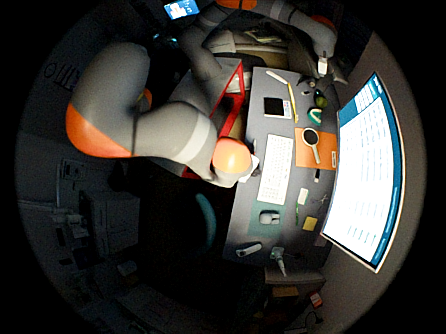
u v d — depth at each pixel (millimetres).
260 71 747
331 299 204
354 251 138
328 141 578
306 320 217
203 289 1287
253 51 1657
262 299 432
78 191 875
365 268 140
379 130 132
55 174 531
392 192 77
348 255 305
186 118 216
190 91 839
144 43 1331
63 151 630
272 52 1571
